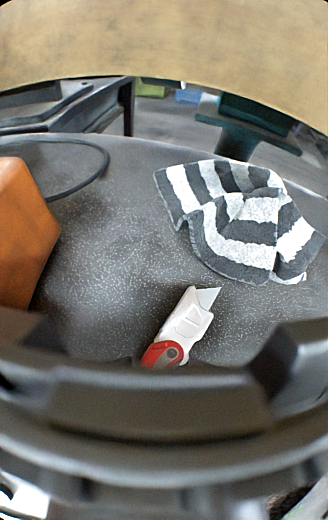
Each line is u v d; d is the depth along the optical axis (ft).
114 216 0.617
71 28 0.285
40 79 0.505
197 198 0.674
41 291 0.488
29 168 0.680
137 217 0.626
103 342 0.460
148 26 0.314
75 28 0.289
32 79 0.495
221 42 0.346
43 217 0.415
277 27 0.219
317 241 0.458
